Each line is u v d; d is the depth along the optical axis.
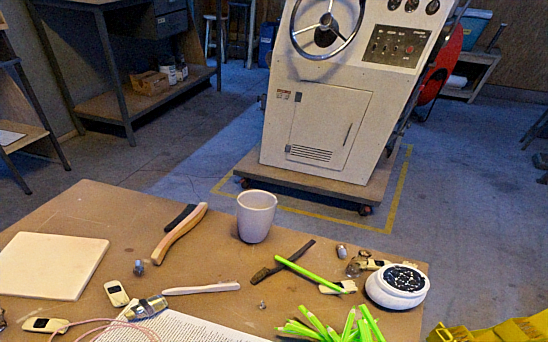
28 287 0.540
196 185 2.219
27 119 2.068
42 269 0.567
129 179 2.229
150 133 2.697
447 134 2.961
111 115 2.381
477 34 3.071
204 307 0.541
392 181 2.373
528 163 2.660
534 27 3.138
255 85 3.575
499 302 1.646
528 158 2.719
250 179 2.171
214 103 3.184
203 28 3.911
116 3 1.887
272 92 1.716
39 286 0.542
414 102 1.580
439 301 1.632
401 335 0.523
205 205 0.694
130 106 2.504
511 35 3.235
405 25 1.385
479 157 2.690
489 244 1.948
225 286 0.554
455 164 2.590
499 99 3.646
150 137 2.650
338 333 0.520
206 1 3.756
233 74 3.784
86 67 2.445
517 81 3.506
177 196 2.123
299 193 2.213
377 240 1.923
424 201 2.220
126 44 2.694
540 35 3.169
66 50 2.251
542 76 3.407
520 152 2.787
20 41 1.968
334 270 0.613
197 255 0.622
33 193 2.071
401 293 0.510
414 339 0.519
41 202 2.013
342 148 1.829
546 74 3.387
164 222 0.683
